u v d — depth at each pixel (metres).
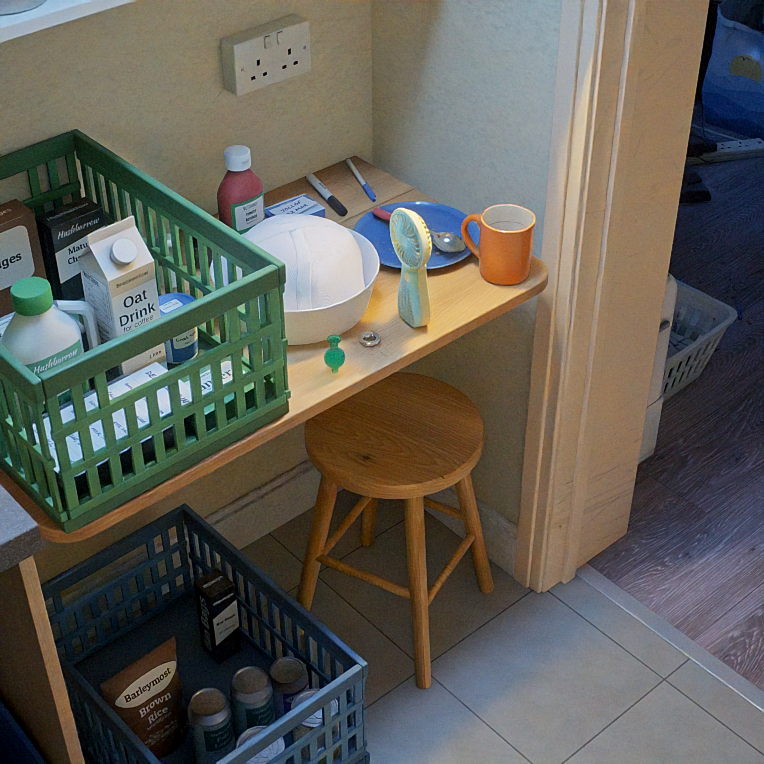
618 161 1.925
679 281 3.003
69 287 1.863
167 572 2.302
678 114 1.995
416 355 1.834
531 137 1.971
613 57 1.814
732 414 2.882
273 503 2.559
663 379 2.814
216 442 1.645
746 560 2.531
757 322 3.158
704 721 2.230
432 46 2.057
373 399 2.214
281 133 2.133
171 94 1.946
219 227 1.638
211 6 1.919
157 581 2.293
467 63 2.011
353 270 1.845
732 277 3.313
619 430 2.358
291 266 1.791
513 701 2.267
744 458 2.767
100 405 1.474
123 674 1.974
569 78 1.833
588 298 2.071
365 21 2.140
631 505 2.655
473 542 2.370
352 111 2.218
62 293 1.860
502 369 2.273
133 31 1.848
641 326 2.231
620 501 2.501
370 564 2.528
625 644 2.367
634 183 2.003
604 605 2.442
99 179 1.856
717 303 2.932
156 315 1.676
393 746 2.194
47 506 1.537
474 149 2.084
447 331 1.860
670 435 2.827
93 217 1.834
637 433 2.412
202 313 1.515
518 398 2.272
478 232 2.037
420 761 2.170
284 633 2.152
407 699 2.271
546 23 1.847
